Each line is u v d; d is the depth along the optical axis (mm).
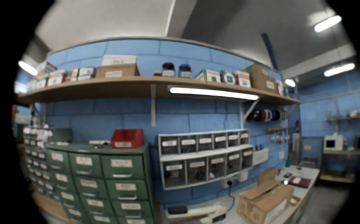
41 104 334
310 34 816
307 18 571
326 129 1257
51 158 206
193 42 749
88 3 464
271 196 399
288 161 921
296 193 457
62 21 431
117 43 582
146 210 325
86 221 212
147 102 625
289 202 369
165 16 1064
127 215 295
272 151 943
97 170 289
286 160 949
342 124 841
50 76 263
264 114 749
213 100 762
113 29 1062
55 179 196
